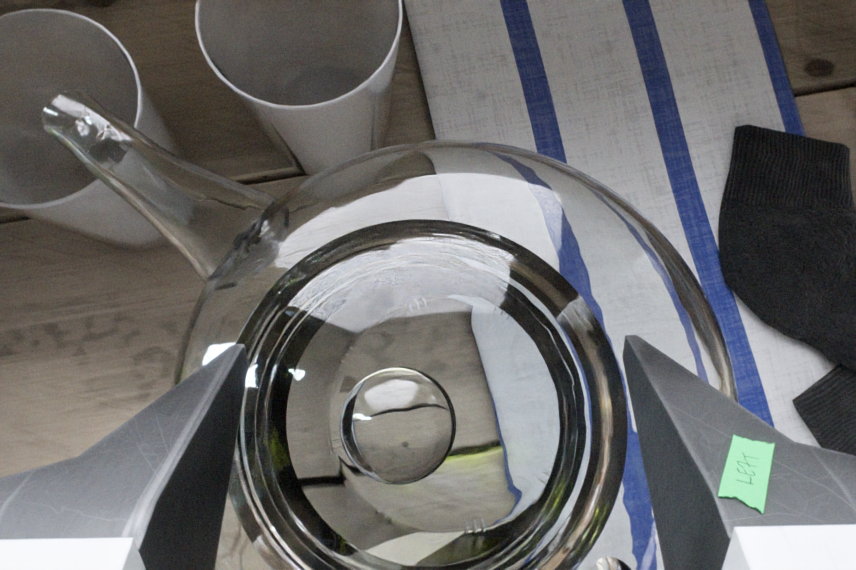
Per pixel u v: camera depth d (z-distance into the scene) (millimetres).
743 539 101
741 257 376
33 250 385
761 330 378
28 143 395
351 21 411
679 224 388
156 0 411
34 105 399
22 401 371
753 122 399
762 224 377
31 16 409
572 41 407
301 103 401
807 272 366
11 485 117
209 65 405
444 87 399
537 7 410
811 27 413
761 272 372
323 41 408
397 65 406
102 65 404
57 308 380
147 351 376
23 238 386
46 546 104
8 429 368
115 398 372
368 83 404
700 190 391
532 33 407
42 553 103
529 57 404
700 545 116
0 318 378
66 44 406
